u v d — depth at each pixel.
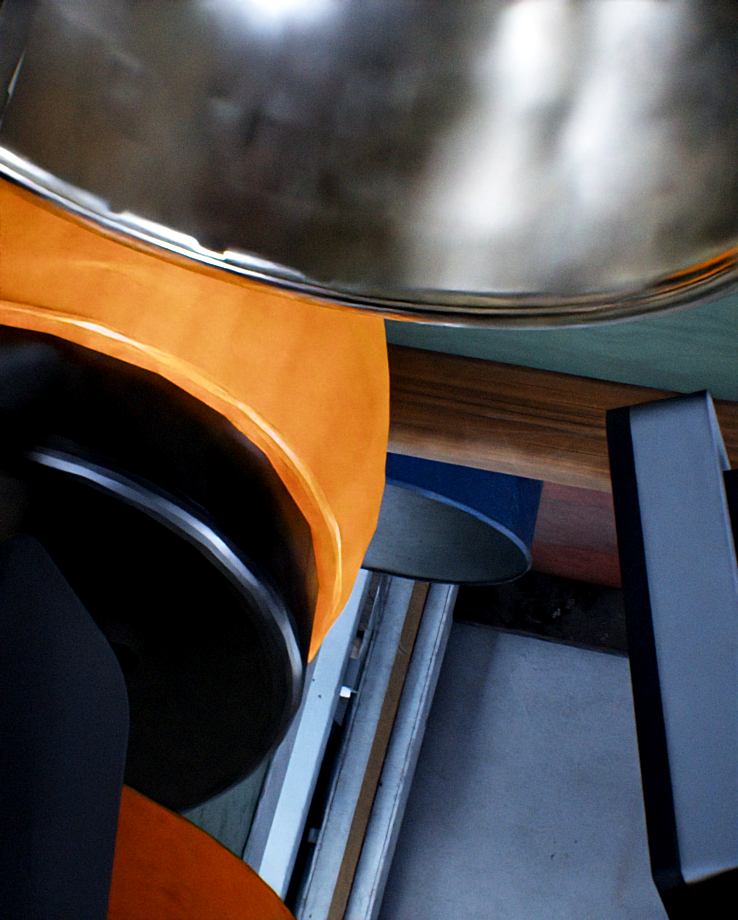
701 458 0.122
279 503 0.266
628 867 3.170
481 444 0.475
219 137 0.261
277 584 0.259
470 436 0.476
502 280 0.250
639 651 0.114
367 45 0.262
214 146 0.260
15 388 0.246
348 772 3.244
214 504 0.252
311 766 3.217
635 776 3.220
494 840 3.223
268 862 3.173
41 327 0.253
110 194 0.255
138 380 0.255
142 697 0.273
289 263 0.258
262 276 0.258
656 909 3.140
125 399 0.252
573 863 3.188
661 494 0.121
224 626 0.260
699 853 0.104
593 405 0.474
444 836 3.239
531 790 3.241
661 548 0.119
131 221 0.255
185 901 0.204
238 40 0.262
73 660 0.144
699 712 0.110
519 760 3.262
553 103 0.253
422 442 0.480
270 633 0.261
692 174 0.233
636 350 0.454
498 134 0.256
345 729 3.494
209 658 0.265
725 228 0.223
